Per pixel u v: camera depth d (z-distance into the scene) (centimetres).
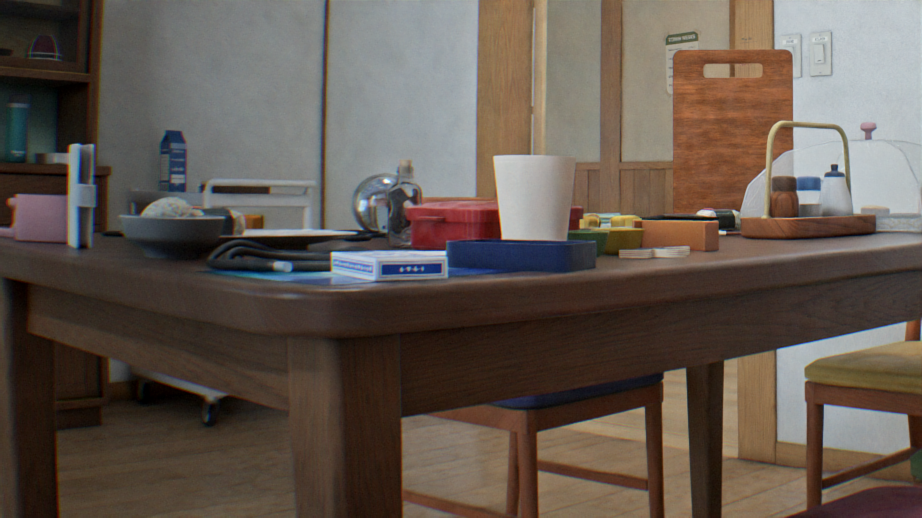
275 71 462.9
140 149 409.6
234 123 445.1
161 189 397.8
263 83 457.8
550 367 103.9
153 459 309.5
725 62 226.3
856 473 243.2
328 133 479.0
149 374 380.7
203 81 434.5
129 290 89.5
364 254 89.2
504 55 419.4
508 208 108.7
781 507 291.0
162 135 417.9
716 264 112.8
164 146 398.6
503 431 380.4
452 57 435.7
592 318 108.9
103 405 379.4
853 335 329.4
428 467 325.2
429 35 444.6
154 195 384.1
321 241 123.6
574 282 96.5
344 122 472.8
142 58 412.7
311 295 77.3
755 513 285.4
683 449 359.2
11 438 120.7
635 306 103.0
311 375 83.0
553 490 305.1
